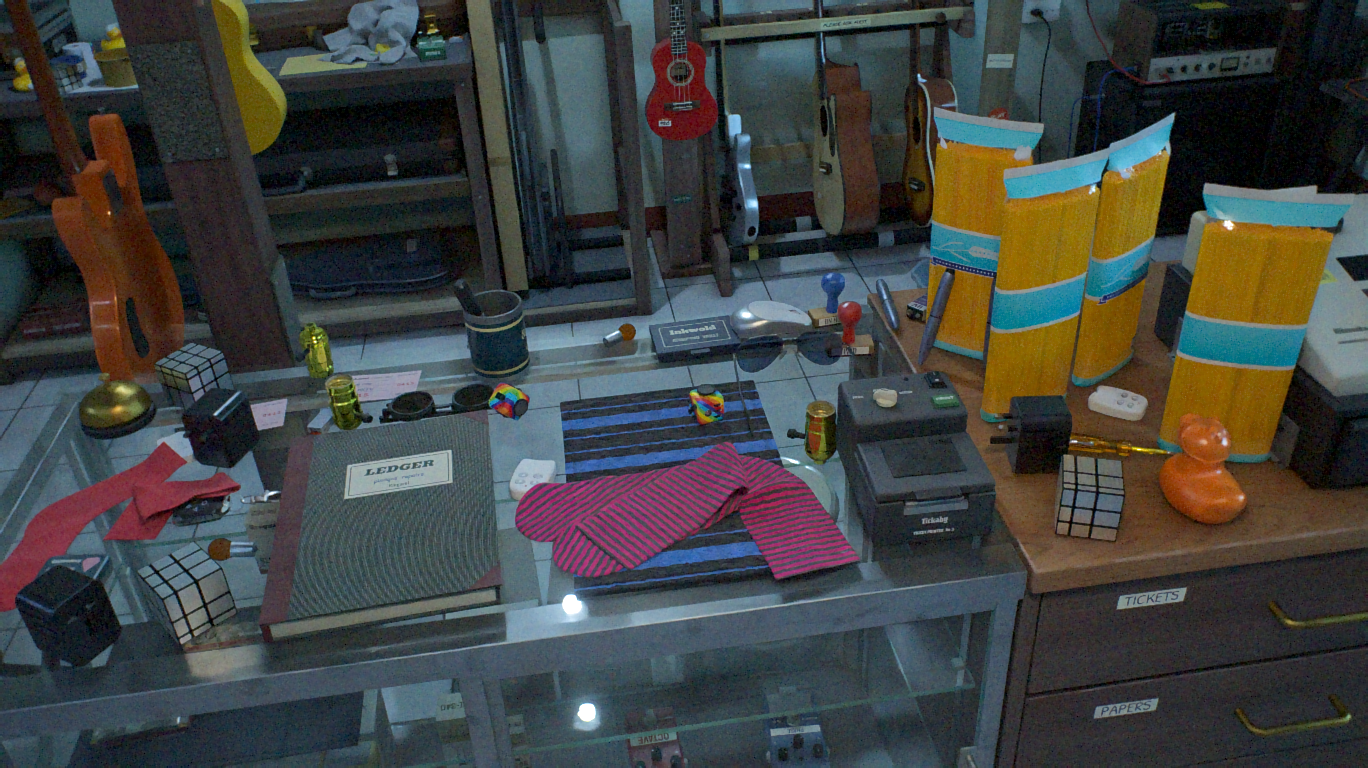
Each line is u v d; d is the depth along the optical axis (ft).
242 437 4.119
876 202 10.973
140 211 6.332
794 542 3.596
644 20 11.381
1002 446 4.019
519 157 10.444
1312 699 4.072
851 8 11.232
